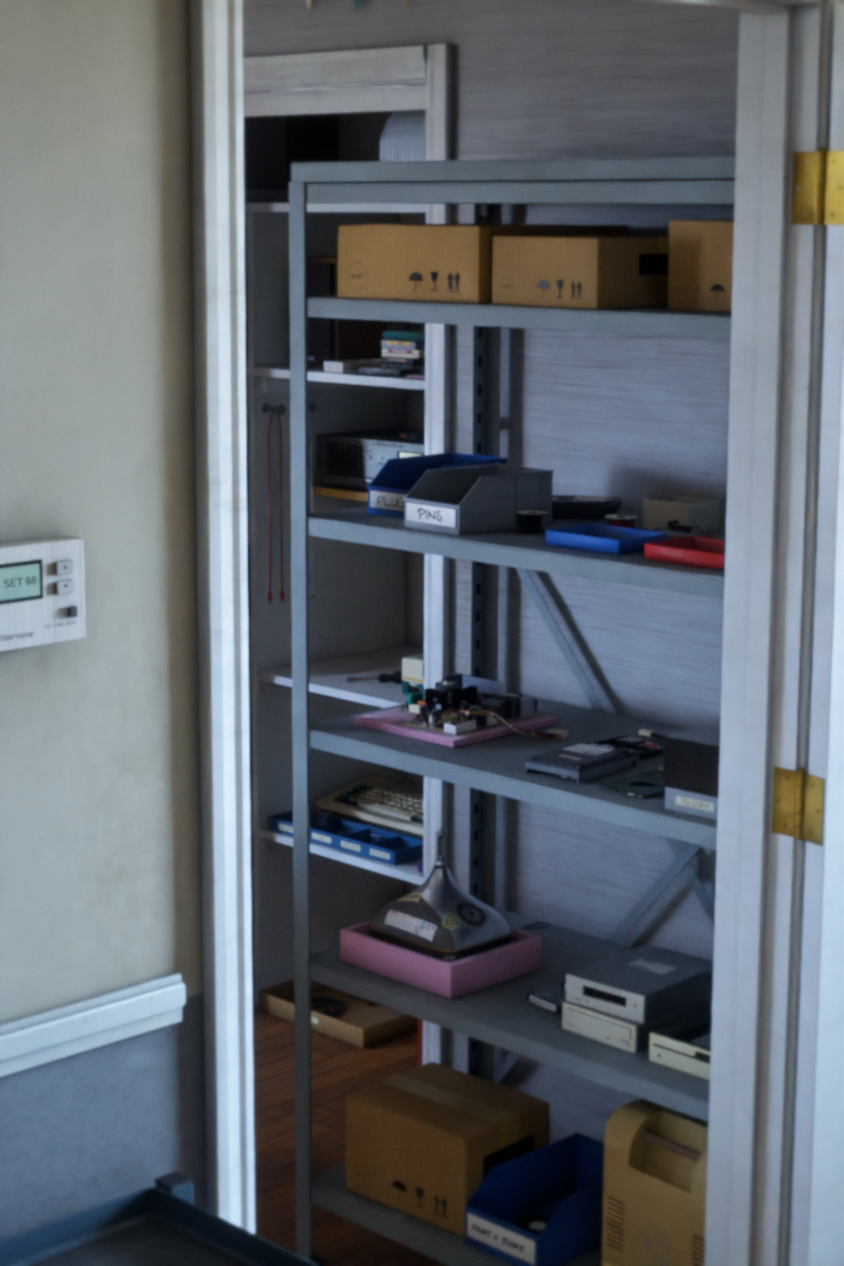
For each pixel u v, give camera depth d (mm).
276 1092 4672
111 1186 2211
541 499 3569
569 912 4013
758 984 3008
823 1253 3020
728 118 3553
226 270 2149
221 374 2157
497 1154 3712
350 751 3656
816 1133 2977
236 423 2183
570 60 3768
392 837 4924
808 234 2814
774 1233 3053
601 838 3936
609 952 3852
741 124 2865
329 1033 4987
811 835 2919
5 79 1962
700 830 3155
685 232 3181
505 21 3859
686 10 3585
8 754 2059
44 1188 2153
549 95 3810
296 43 4236
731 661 2985
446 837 4208
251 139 5518
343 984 3741
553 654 3963
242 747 2242
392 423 5226
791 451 2874
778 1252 3055
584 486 3864
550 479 3578
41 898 2106
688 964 3529
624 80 3692
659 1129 3443
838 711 2879
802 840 2949
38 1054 2118
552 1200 3797
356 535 3582
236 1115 2302
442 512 3481
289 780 5146
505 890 4121
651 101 3657
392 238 3489
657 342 3711
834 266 2787
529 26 3822
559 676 3960
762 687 2940
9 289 1994
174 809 2206
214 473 2164
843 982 2960
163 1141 2251
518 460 3965
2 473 2015
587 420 3840
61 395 2048
